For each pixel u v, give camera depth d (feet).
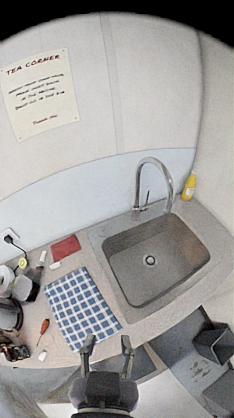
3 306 0.887
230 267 1.368
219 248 1.605
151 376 0.698
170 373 0.648
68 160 1.243
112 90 0.748
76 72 0.476
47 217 1.666
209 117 1.059
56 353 0.963
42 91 0.526
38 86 0.461
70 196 1.596
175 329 3.011
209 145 1.425
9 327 0.978
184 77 0.592
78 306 1.358
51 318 1.269
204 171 1.835
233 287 1.789
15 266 1.775
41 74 0.359
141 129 1.238
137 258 2.304
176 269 2.067
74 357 0.946
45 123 0.812
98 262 1.736
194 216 2.074
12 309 1.003
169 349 2.596
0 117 0.509
